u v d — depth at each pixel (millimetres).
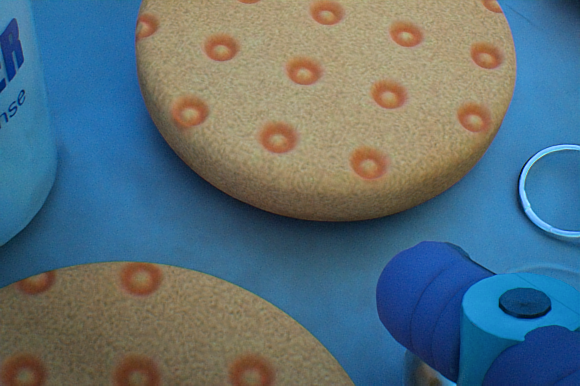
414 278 111
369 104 209
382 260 207
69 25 252
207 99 205
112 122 229
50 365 154
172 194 215
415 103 211
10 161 180
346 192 194
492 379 92
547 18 275
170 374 156
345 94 211
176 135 204
